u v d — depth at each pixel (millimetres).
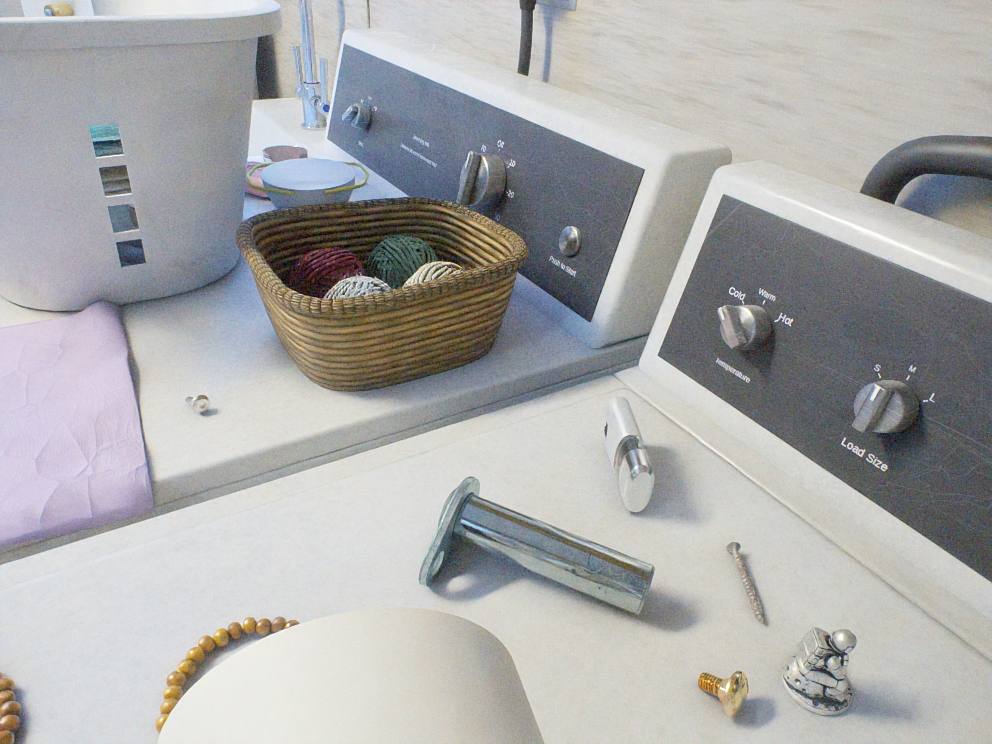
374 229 671
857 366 458
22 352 579
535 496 430
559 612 360
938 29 500
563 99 709
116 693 312
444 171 820
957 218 520
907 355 433
